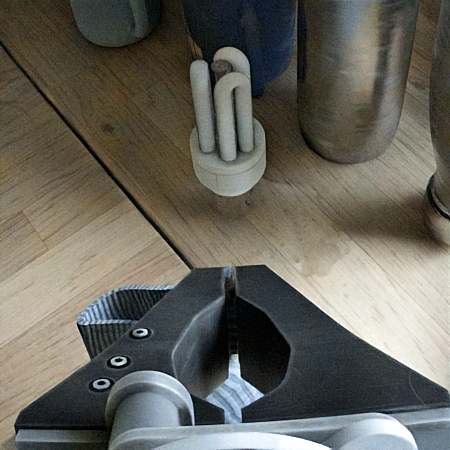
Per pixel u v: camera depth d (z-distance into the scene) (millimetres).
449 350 369
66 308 401
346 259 406
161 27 535
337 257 408
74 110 491
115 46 516
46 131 481
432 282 393
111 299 232
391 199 428
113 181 452
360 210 425
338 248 411
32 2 572
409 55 380
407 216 420
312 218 424
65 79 510
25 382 376
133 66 512
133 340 157
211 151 374
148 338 158
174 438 102
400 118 465
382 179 437
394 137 456
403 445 98
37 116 491
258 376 178
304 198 433
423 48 504
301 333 156
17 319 399
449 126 314
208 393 178
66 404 132
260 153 373
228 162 369
